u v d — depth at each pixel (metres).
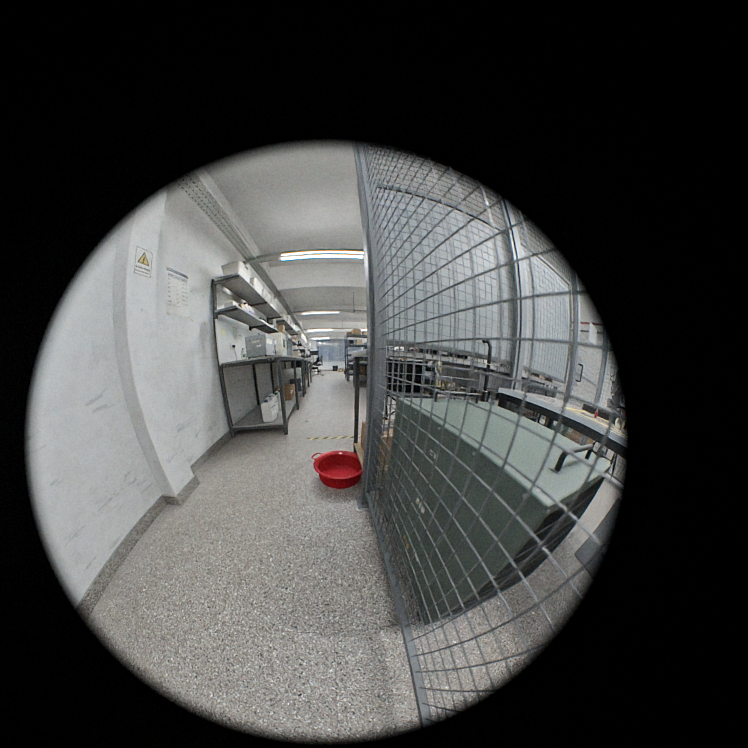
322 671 0.318
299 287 3.142
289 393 3.184
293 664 0.338
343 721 0.155
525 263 0.425
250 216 1.268
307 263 2.895
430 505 0.471
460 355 0.825
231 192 0.763
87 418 0.451
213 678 0.237
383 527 0.896
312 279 3.068
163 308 0.856
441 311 0.660
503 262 0.469
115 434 0.637
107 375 0.547
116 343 0.549
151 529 0.789
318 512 1.025
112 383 0.590
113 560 0.472
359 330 6.092
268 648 0.382
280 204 1.146
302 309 6.136
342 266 2.935
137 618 0.322
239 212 1.137
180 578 0.570
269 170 0.579
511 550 0.181
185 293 1.035
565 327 0.547
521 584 0.409
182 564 0.640
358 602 0.552
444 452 0.411
